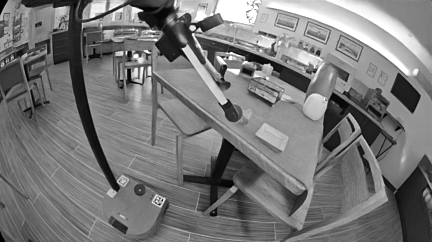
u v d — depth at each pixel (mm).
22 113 590
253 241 725
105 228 518
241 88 697
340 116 1682
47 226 257
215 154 1319
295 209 301
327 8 1643
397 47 895
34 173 416
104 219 558
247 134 380
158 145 1210
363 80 1654
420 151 773
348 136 654
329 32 1814
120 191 631
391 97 1281
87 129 368
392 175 1356
